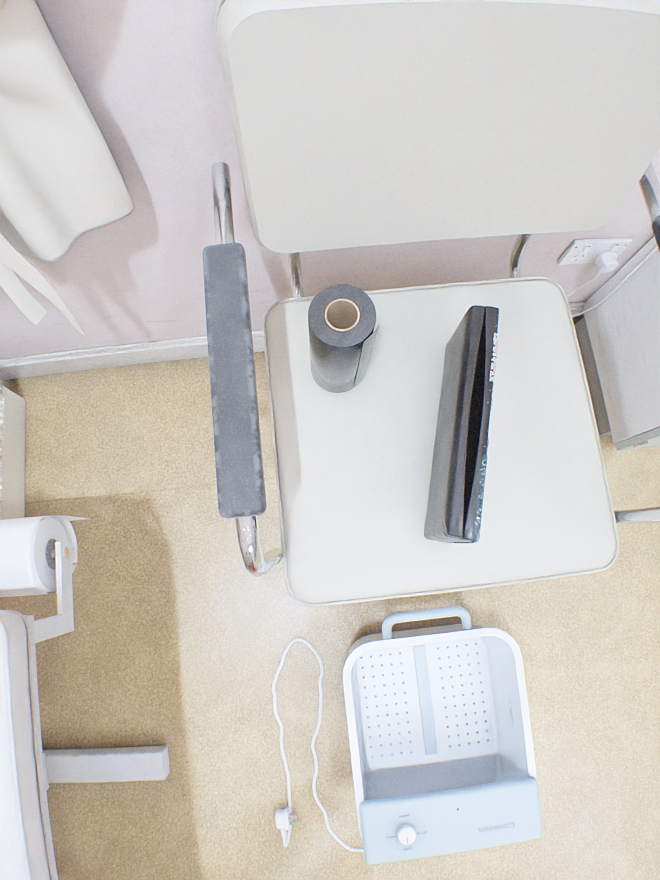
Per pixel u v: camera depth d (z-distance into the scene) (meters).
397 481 0.690
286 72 0.391
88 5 0.401
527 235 0.744
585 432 0.711
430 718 1.018
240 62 0.379
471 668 1.041
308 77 0.397
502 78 0.409
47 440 1.172
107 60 0.461
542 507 0.684
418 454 0.697
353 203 0.537
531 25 0.364
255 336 1.143
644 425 0.980
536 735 1.038
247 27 0.353
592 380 1.174
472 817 0.836
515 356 0.728
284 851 0.992
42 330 1.011
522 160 0.498
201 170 0.635
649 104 0.436
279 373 0.730
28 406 1.189
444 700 1.028
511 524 0.681
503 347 0.731
